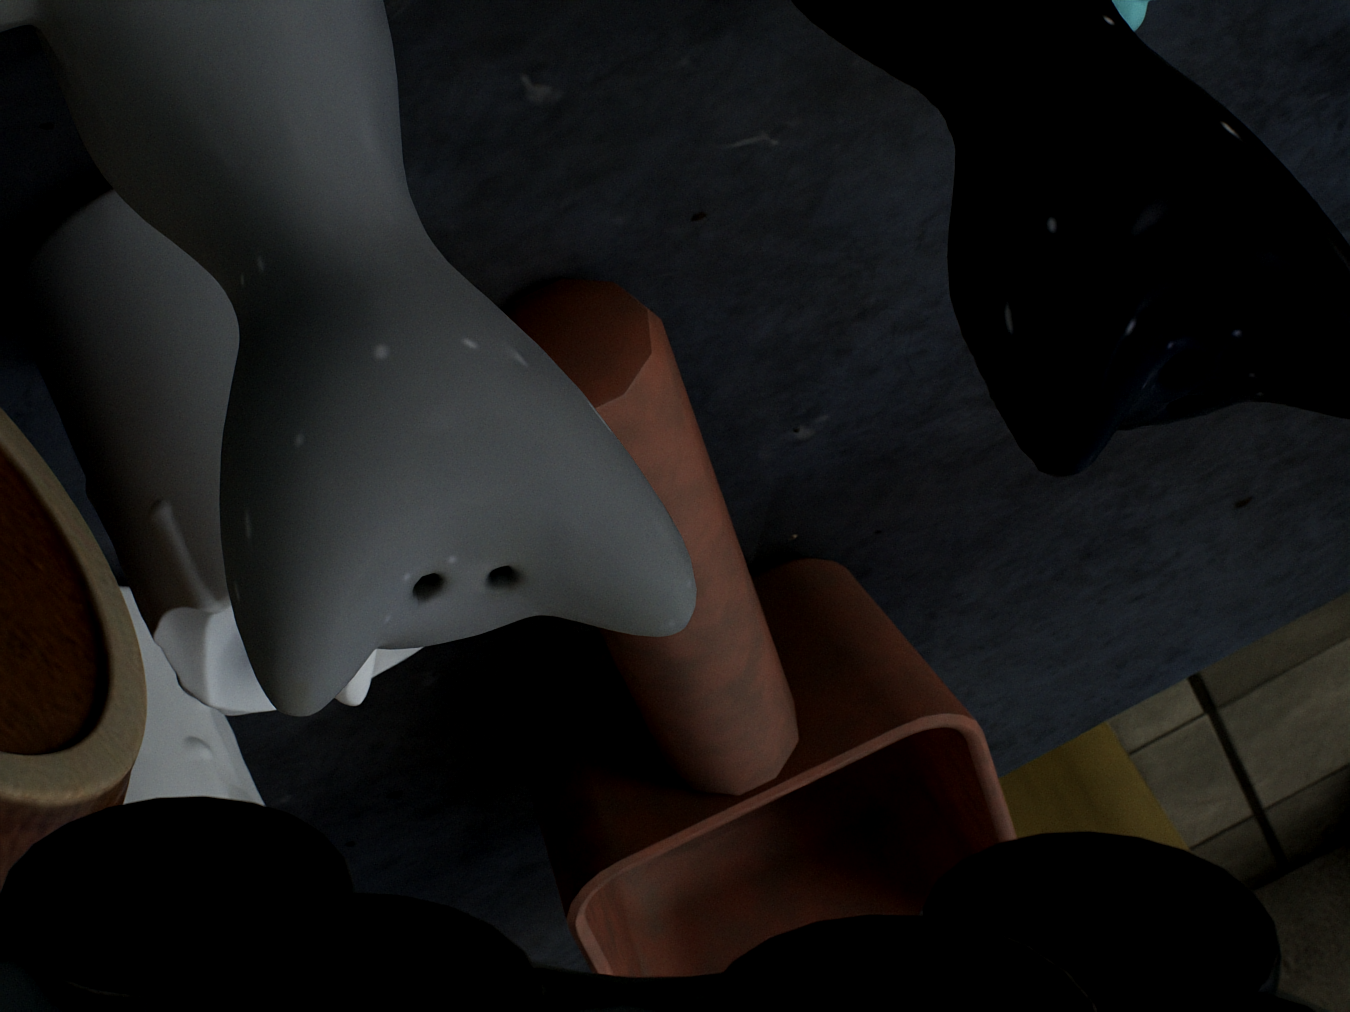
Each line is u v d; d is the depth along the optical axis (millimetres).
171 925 164
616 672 592
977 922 166
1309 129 553
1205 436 640
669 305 513
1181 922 166
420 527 301
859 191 509
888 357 558
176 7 320
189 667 420
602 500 305
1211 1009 160
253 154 318
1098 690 731
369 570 299
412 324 306
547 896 697
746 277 516
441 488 301
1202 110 330
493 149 458
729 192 493
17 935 164
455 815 642
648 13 446
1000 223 326
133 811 173
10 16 327
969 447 600
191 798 174
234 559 303
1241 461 658
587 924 576
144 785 489
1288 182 329
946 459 601
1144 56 335
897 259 531
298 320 310
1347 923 4158
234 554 303
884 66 355
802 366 548
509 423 303
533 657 598
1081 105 329
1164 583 694
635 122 467
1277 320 326
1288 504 687
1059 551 657
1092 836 172
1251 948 164
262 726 576
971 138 338
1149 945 163
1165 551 680
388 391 302
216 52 319
